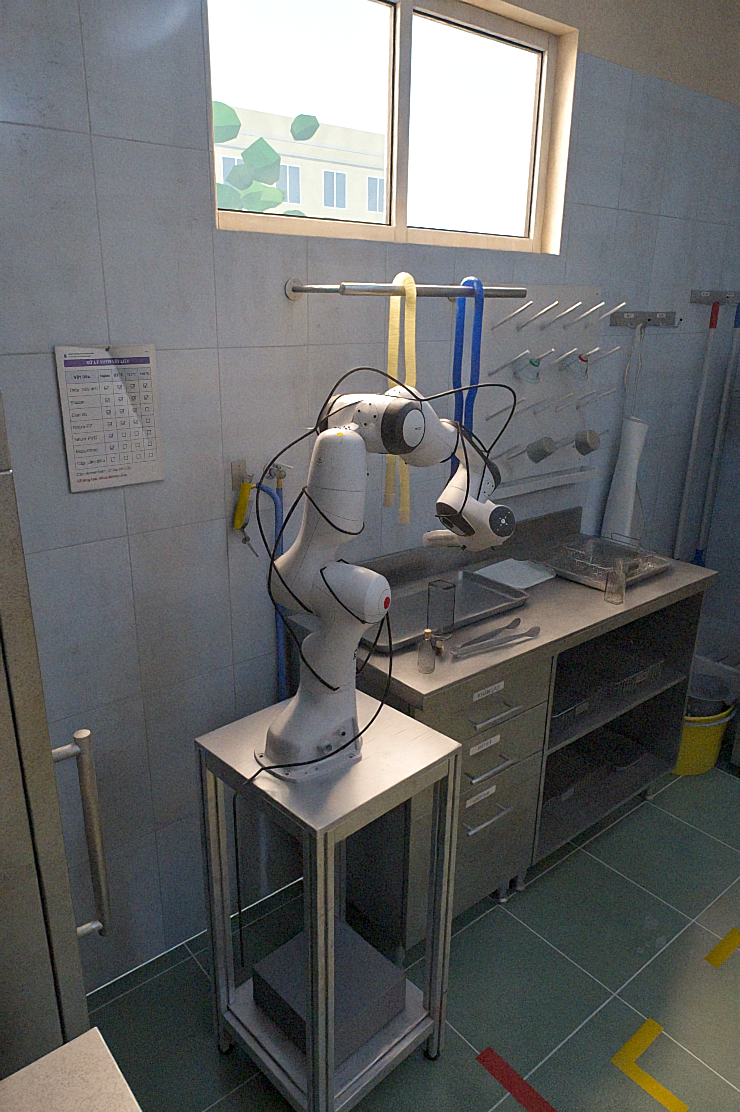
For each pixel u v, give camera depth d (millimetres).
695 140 2684
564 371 2534
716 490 3478
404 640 1849
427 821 1840
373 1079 1634
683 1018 1930
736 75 2742
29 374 1495
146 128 1514
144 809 1935
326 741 1449
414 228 2089
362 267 1928
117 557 1711
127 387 1617
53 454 1564
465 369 2255
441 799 1587
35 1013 1051
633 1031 1894
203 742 1546
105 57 1435
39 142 1403
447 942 1710
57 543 1617
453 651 1826
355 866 2029
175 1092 1733
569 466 2691
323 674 1445
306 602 1412
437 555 2362
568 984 2021
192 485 1784
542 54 2242
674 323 2892
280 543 1855
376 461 2127
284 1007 1685
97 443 1607
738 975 2056
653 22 2387
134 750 1871
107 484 1644
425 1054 1817
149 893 2015
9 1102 810
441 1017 1780
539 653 1906
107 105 1459
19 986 1024
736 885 2374
